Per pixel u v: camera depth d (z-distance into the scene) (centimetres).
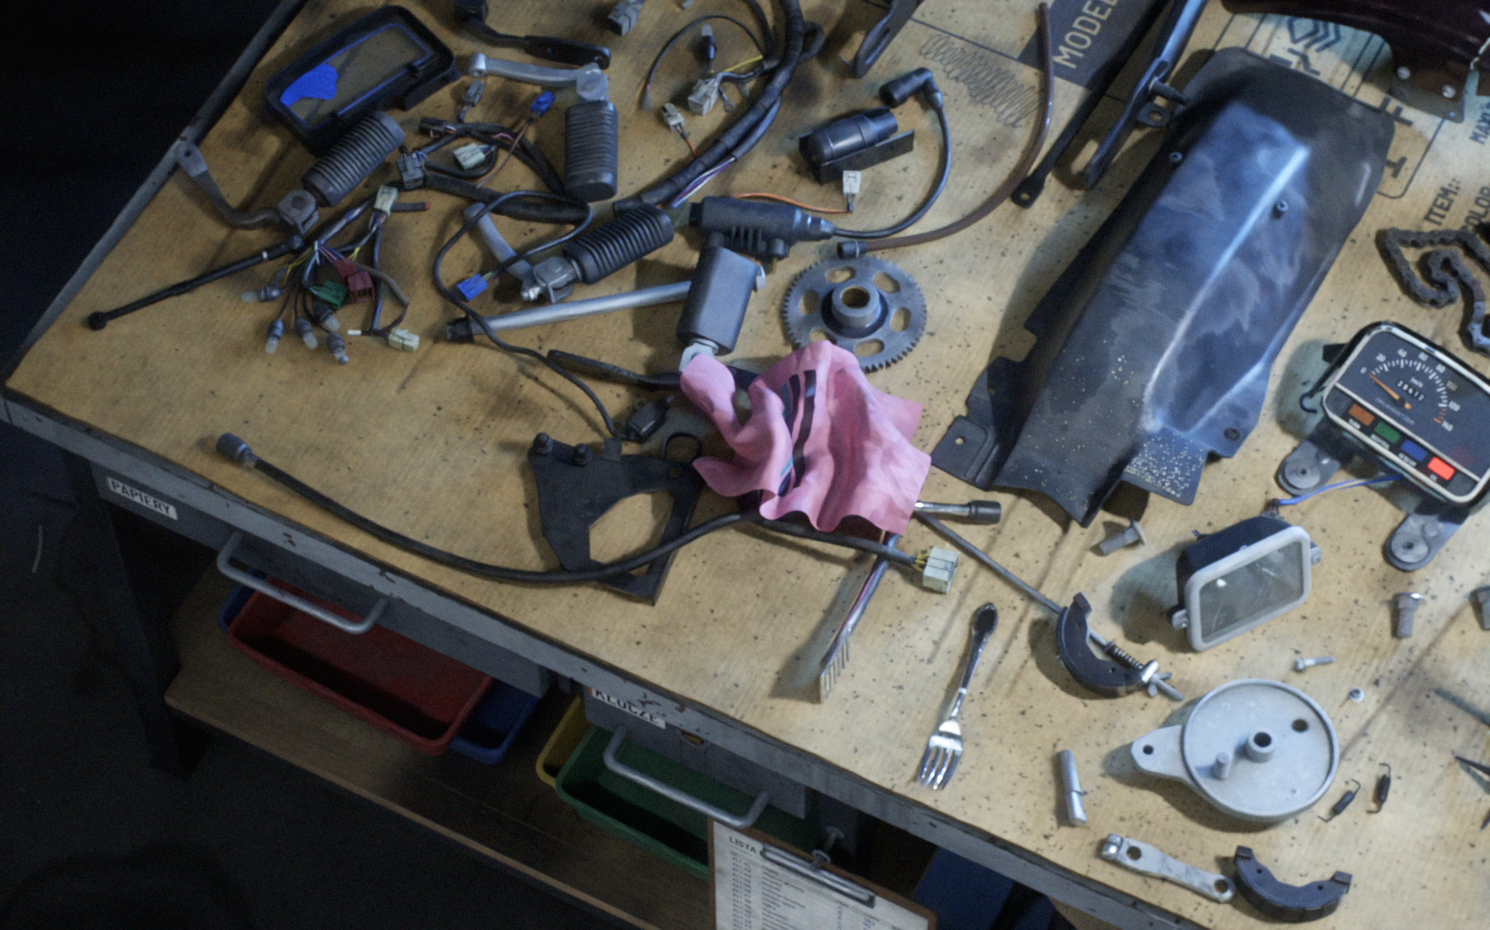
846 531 305.3
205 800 373.2
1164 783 292.0
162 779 374.6
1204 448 303.5
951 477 308.3
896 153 326.9
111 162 419.4
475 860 369.5
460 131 327.4
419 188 324.7
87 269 321.8
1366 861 288.1
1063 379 305.9
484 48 334.4
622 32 334.5
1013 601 301.5
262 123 329.5
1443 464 302.5
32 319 407.0
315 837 370.9
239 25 430.8
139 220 323.3
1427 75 325.1
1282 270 315.6
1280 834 289.5
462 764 355.3
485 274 320.1
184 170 324.7
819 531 301.6
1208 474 308.5
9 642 383.6
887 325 316.2
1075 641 296.6
